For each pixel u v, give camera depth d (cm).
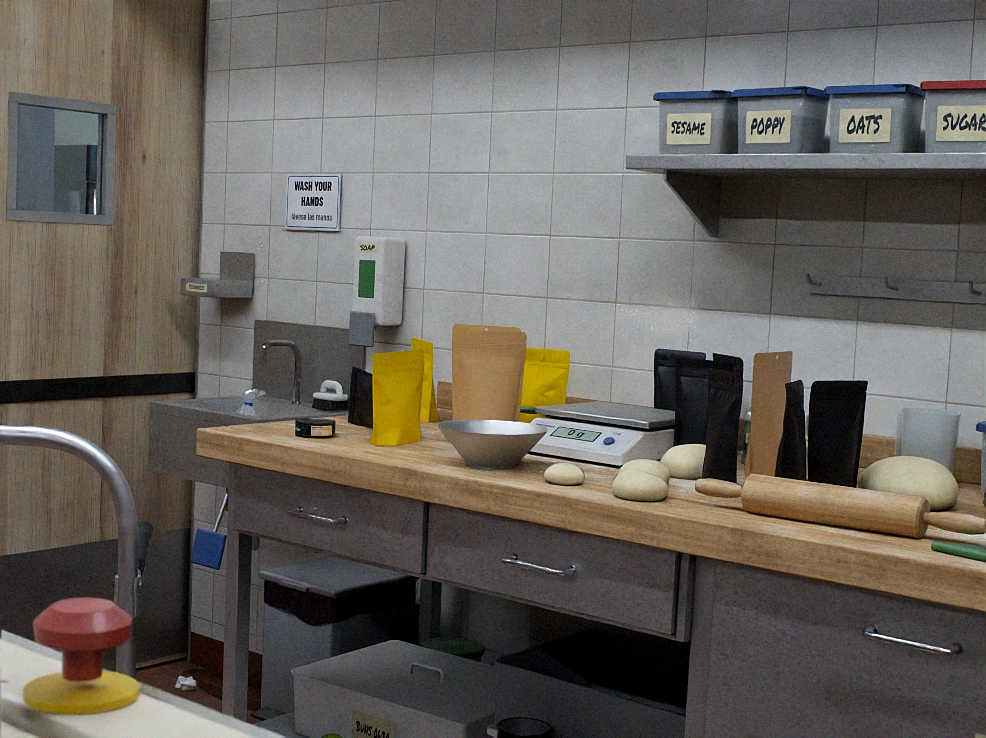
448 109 353.1
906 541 208.5
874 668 204.2
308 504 279.1
